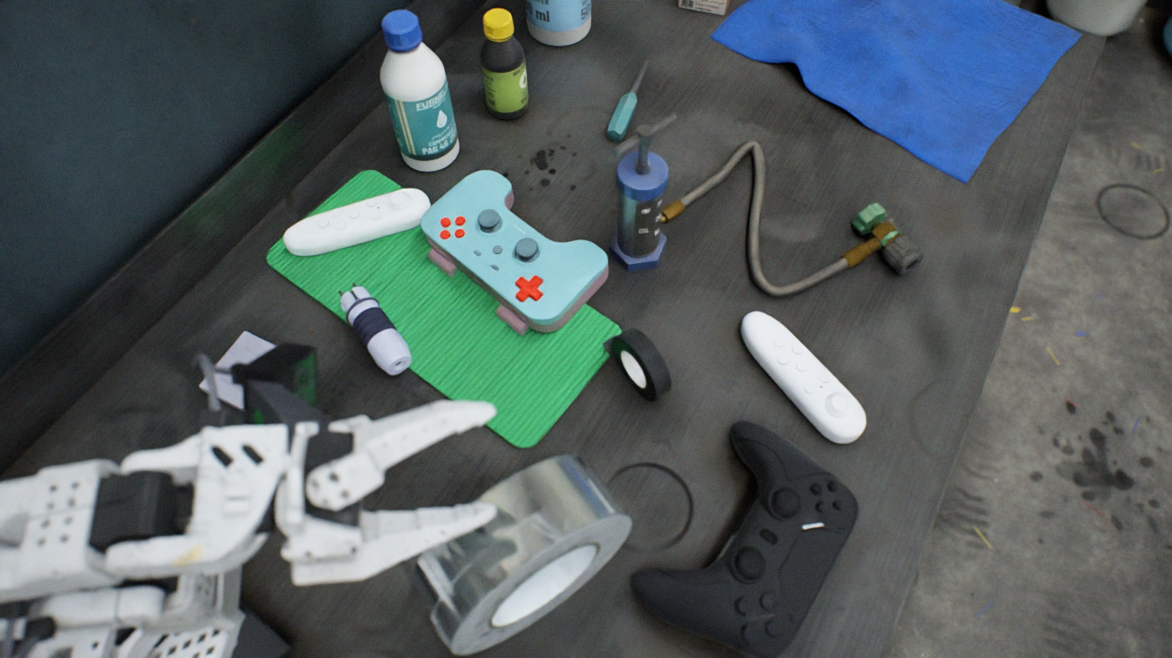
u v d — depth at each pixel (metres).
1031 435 1.609
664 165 0.644
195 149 0.661
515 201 0.758
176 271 0.678
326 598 0.564
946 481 0.614
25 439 0.614
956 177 0.778
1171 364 1.699
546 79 0.847
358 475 0.374
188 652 0.493
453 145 0.768
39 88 0.525
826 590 0.570
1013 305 1.775
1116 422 1.626
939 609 1.428
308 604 0.562
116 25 0.554
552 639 0.551
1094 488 1.550
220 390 0.641
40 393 0.609
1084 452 1.589
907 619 1.419
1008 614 1.424
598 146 0.796
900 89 0.826
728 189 0.768
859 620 0.559
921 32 0.892
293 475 0.367
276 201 0.750
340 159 0.785
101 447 0.623
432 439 0.394
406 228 0.727
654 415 0.642
